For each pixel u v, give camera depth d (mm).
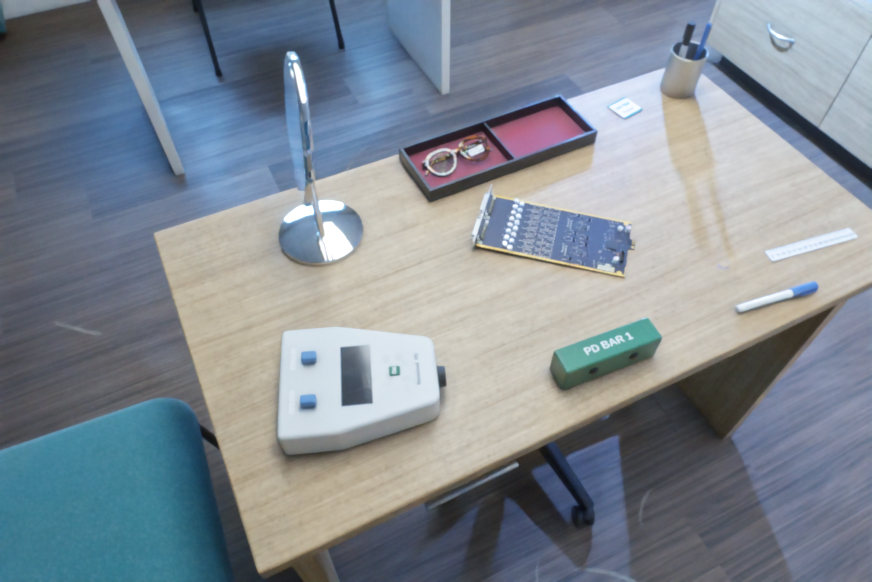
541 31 2766
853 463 1604
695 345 936
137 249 2043
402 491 810
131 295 1934
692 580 1444
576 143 1178
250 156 2302
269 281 1012
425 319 967
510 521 1525
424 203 1112
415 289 1001
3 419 1693
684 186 1132
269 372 914
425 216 1093
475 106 2463
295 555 765
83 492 1106
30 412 1705
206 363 924
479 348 935
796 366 1771
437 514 1537
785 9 2169
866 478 1581
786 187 1129
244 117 2432
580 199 1115
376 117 2428
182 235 1071
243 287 1005
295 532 781
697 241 1055
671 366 915
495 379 905
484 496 1562
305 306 983
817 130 2317
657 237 1061
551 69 2602
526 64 2623
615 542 1495
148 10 2885
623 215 1091
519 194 1123
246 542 1501
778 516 1527
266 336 950
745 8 2310
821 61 2119
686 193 1122
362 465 831
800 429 1660
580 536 1503
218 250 1051
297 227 1062
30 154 2315
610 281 1007
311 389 835
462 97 2497
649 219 1085
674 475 1589
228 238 1066
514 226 1060
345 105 2472
